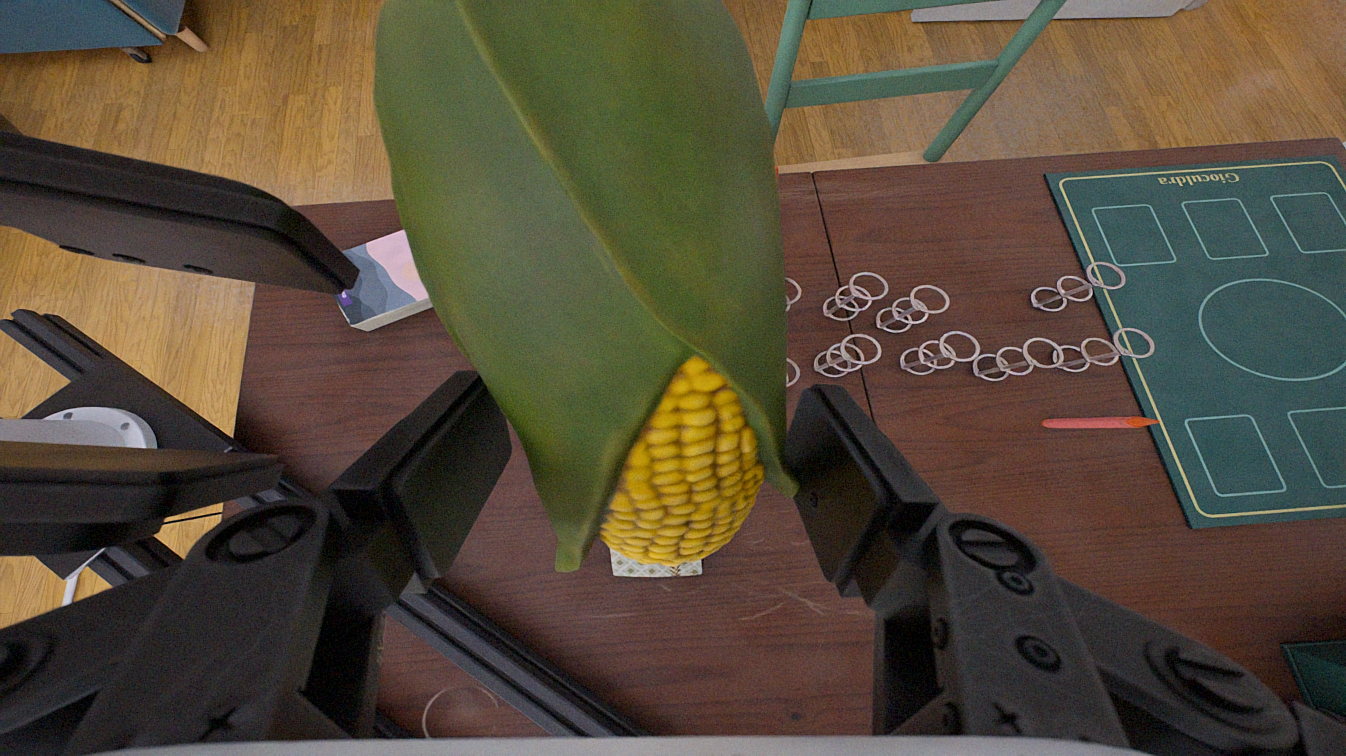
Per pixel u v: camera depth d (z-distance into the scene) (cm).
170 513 5.2
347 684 5.1
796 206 49.4
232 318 124.1
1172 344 44.5
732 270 5.4
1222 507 40.3
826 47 149.8
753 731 36.1
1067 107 142.5
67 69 148.8
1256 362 43.9
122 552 37.2
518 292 5.3
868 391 43.7
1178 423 42.4
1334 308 45.5
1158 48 149.0
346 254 45.5
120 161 6.2
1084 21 152.4
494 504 40.9
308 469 41.9
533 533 40.2
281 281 8.1
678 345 5.4
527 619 38.3
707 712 36.4
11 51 140.8
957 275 47.0
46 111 144.1
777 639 37.8
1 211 5.8
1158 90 144.2
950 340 45.0
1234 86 144.5
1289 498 40.5
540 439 6.7
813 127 140.9
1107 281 46.4
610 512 7.4
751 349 6.1
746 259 5.5
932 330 45.3
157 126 142.2
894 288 46.6
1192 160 50.8
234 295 126.0
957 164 50.8
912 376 44.0
